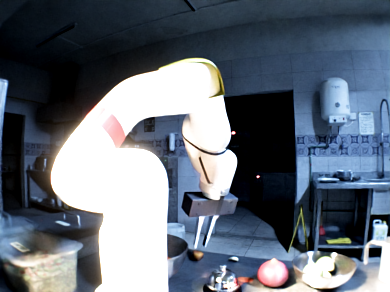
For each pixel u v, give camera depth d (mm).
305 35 3122
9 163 6308
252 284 489
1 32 3042
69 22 3219
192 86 367
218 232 3716
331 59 2972
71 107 4572
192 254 640
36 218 714
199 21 3468
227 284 441
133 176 241
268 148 6341
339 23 2912
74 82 4944
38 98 4980
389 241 2135
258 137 6463
